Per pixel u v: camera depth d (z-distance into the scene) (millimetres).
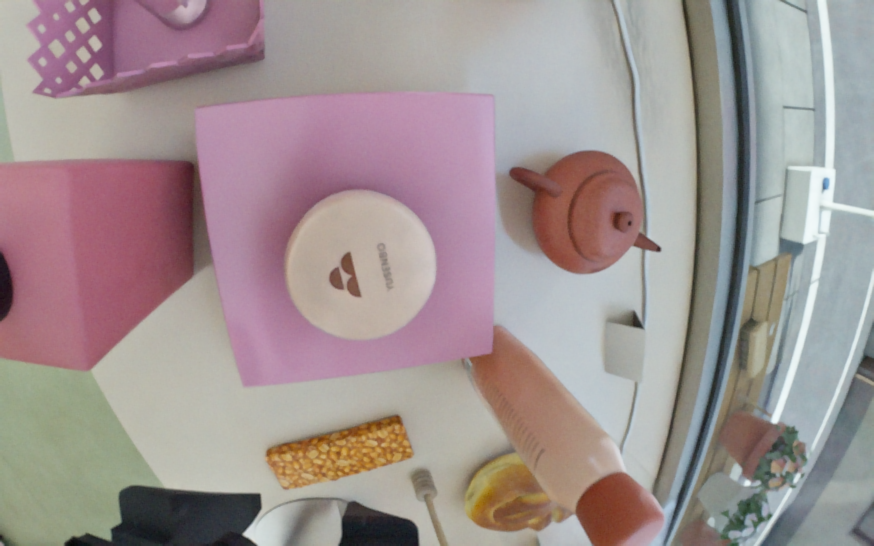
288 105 162
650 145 285
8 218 73
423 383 286
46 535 752
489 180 202
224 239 170
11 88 135
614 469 148
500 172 255
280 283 185
